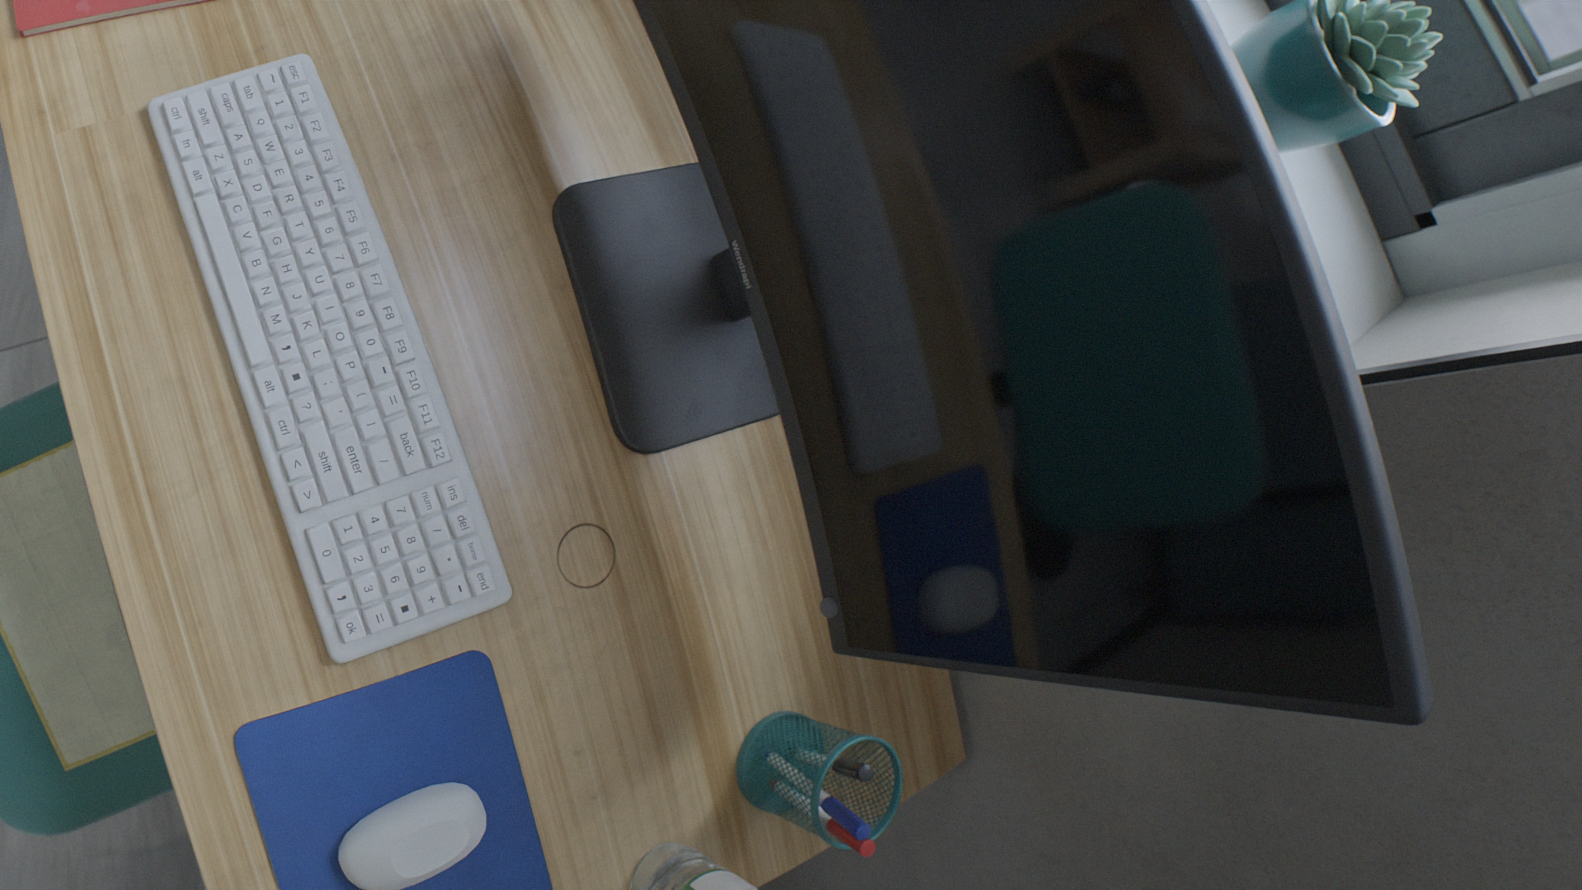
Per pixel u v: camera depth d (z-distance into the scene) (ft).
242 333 1.869
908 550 1.219
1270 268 0.582
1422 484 0.656
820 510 1.447
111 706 2.587
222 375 1.913
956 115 1.002
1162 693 0.734
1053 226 0.872
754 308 1.576
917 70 1.055
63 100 2.062
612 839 1.675
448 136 2.055
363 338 1.856
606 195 1.987
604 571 1.820
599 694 1.755
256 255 1.904
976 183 0.992
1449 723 0.609
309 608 1.799
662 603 1.803
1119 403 0.800
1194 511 0.696
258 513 1.845
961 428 1.085
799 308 1.440
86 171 2.019
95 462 1.865
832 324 1.357
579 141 2.061
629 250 1.955
